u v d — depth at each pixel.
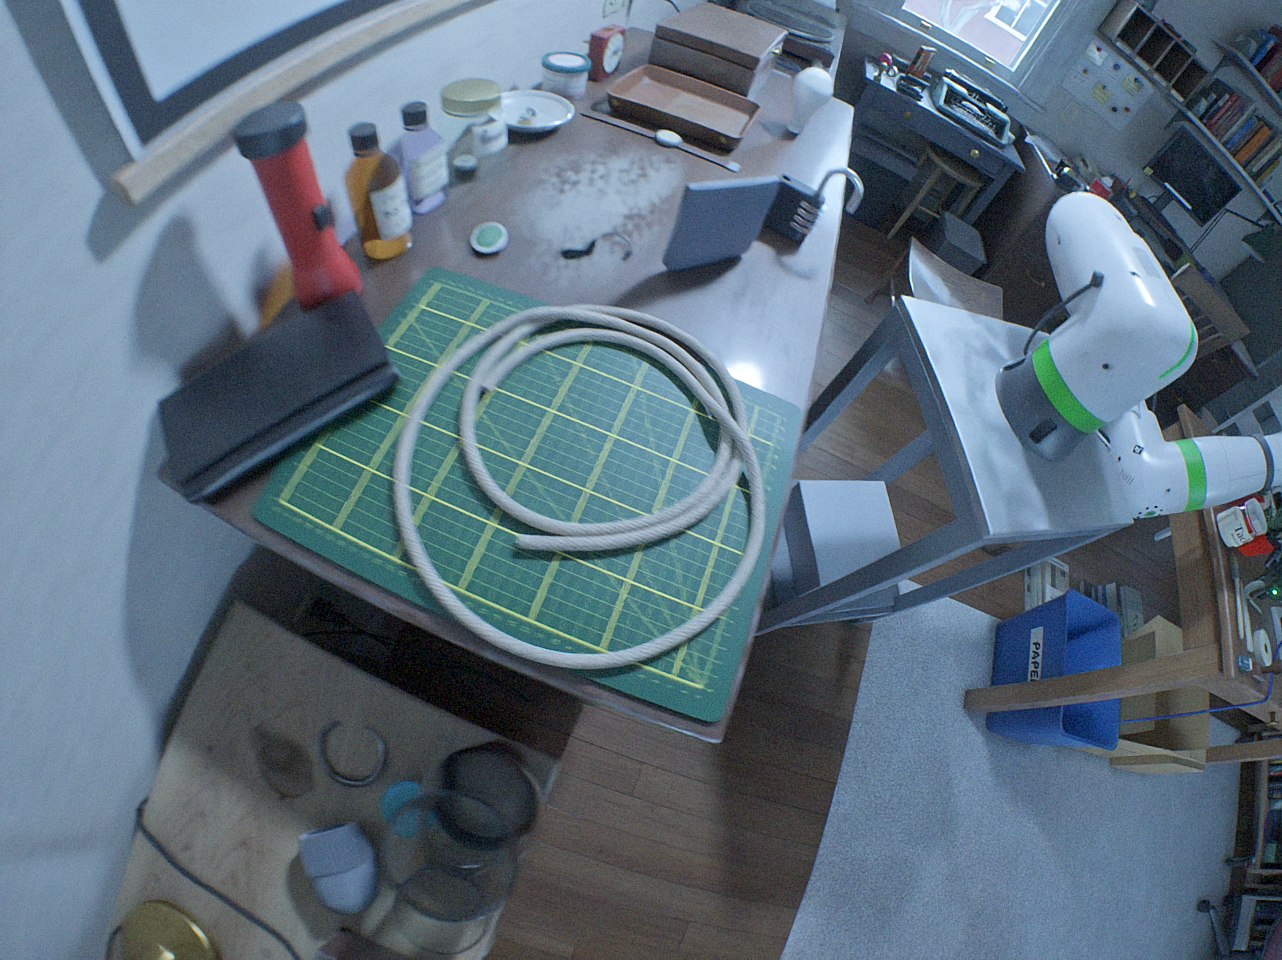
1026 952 0.939
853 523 1.028
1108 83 1.218
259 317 0.386
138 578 0.333
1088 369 0.437
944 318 0.610
